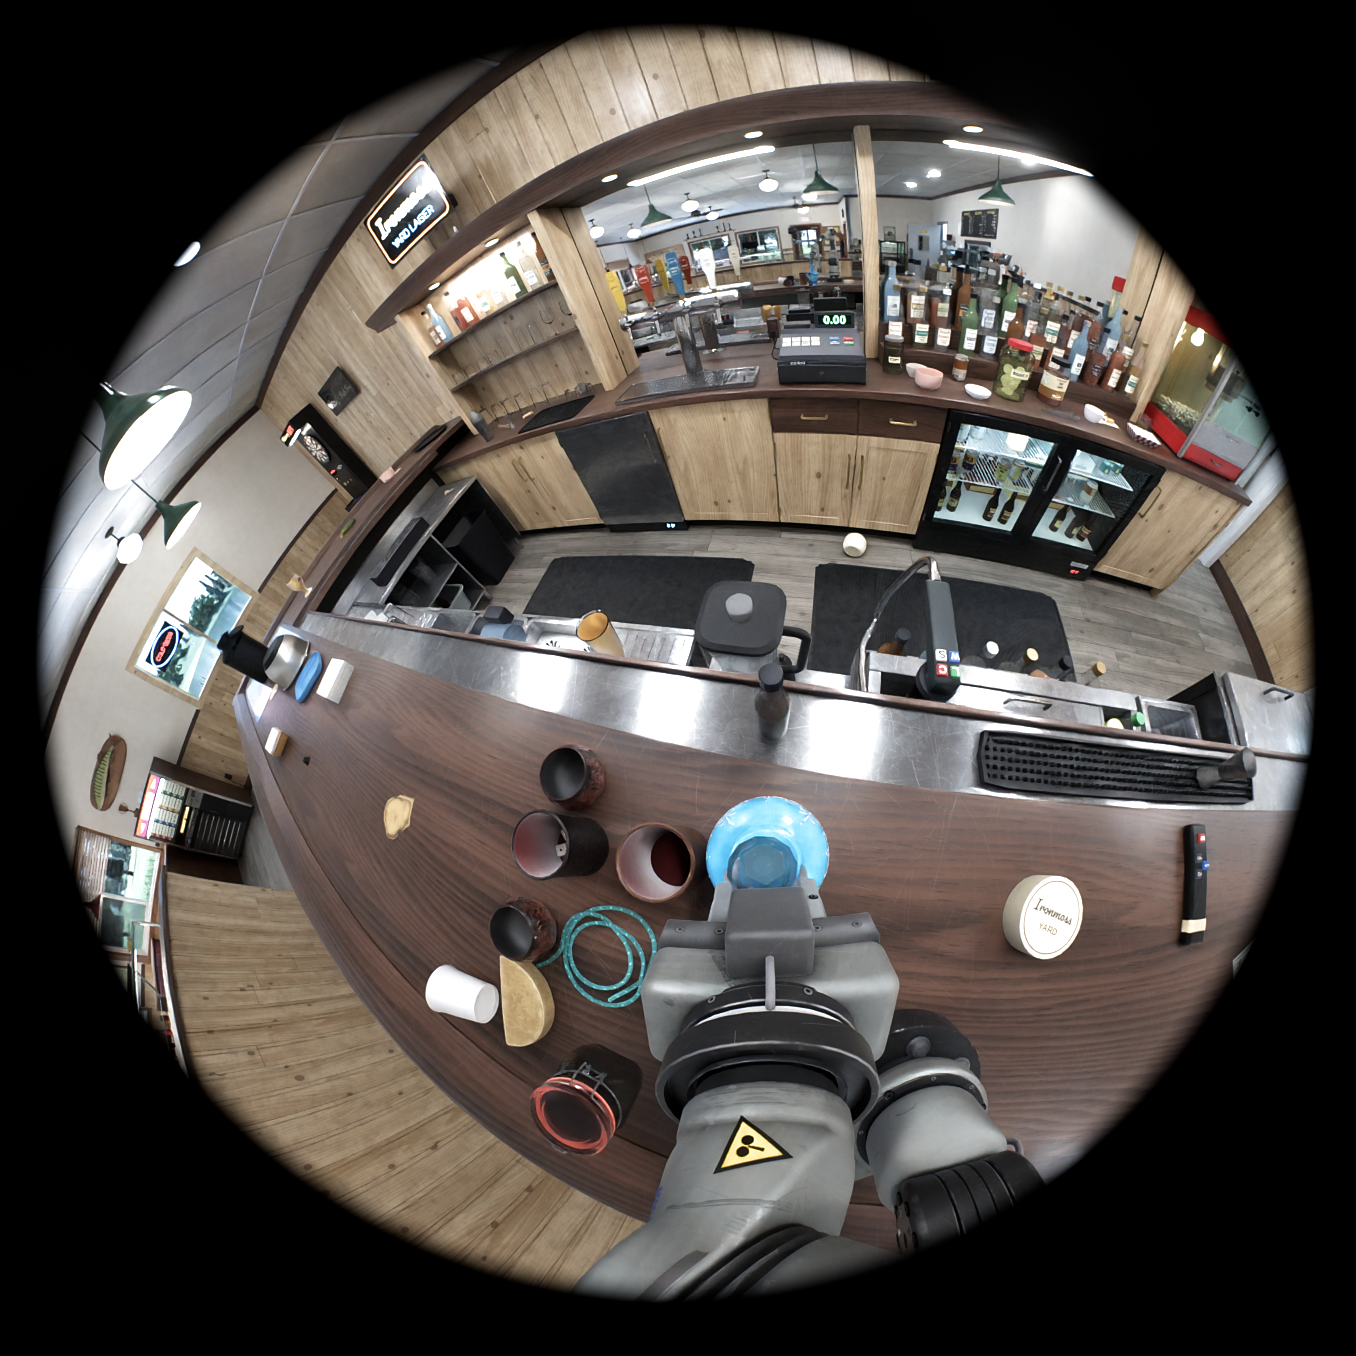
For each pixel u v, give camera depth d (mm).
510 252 1069
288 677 947
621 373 1727
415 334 1393
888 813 343
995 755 346
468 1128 625
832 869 334
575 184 656
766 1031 63
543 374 1848
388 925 415
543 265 1072
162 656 1572
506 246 1032
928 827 320
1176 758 214
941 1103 104
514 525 2602
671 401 1392
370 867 481
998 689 617
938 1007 216
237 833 2163
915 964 252
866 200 586
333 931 397
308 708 824
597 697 556
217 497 1917
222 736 2337
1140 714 394
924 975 242
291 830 576
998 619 1374
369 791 569
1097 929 176
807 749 433
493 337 1593
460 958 370
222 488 1944
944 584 463
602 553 2346
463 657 700
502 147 513
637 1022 293
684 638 917
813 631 1646
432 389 2015
